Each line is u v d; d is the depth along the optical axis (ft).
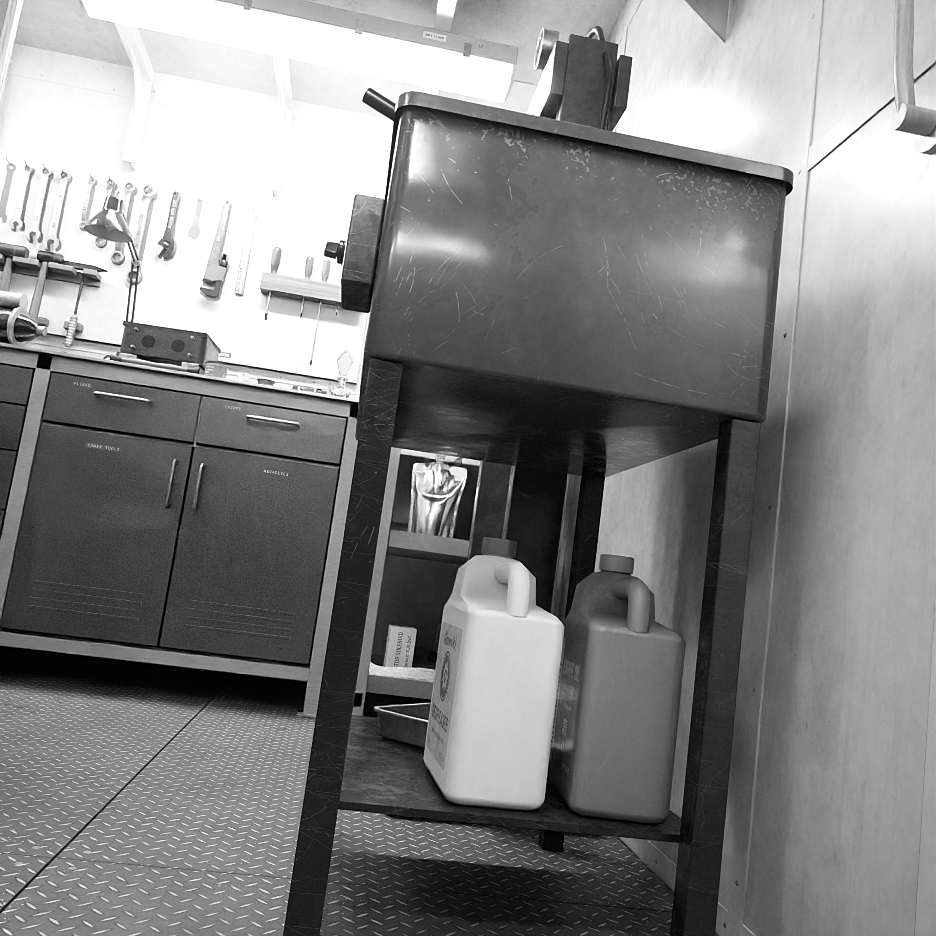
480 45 8.574
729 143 5.015
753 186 3.165
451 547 7.065
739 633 2.995
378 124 10.822
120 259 10.033
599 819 3.065
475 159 3.020
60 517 7.669
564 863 4.467
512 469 5.339
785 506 3.732
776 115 4.429
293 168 10.602
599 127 5.444
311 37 8.368
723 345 3.078
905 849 2.673
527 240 3.015
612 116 5.707
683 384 3.039
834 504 3.356
